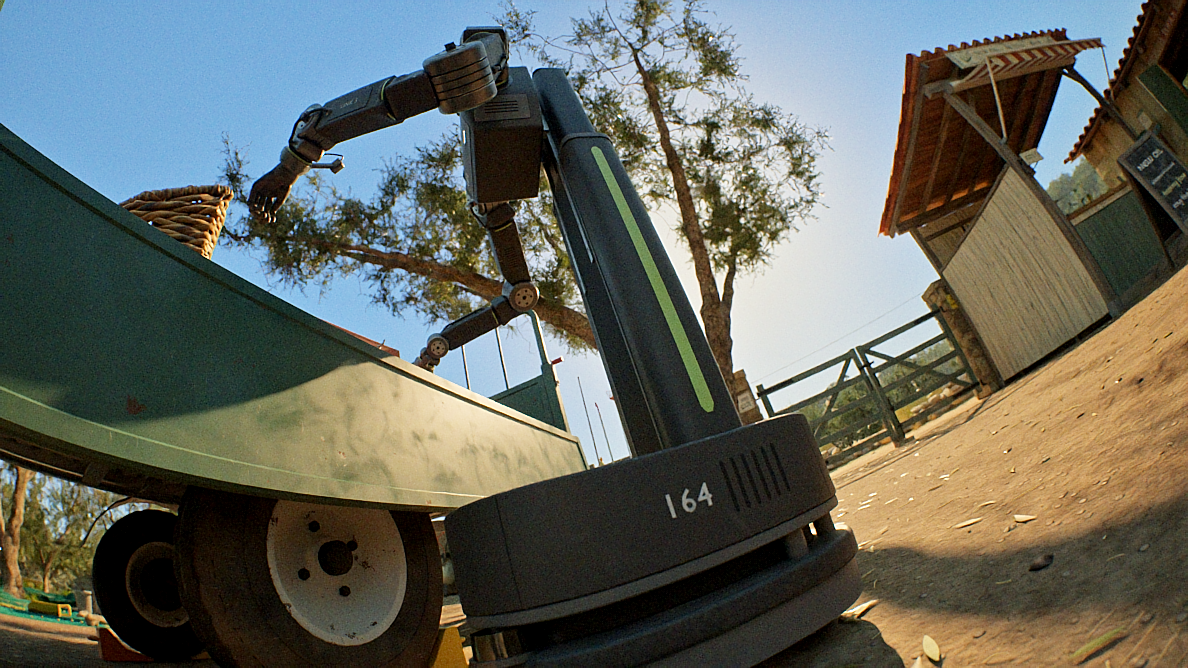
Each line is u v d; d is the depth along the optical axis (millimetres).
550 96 847
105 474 503
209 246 518
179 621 729
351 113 516
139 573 698
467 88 495
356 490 510
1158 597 63
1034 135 3520
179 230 457
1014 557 258
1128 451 229
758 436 383
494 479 888
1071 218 1939
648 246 631
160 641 624
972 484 632
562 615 289
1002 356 3412
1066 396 753
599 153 731
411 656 529
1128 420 290
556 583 298
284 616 383
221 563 333
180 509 369
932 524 550
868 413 28234
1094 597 118
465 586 332
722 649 289
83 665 318
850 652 286
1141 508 138
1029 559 233
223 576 328
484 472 864
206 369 359
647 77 3549
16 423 120
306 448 464
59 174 183
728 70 2964
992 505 442
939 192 4313
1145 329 608
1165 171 837
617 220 648
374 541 636
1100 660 73
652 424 562
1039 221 2278
